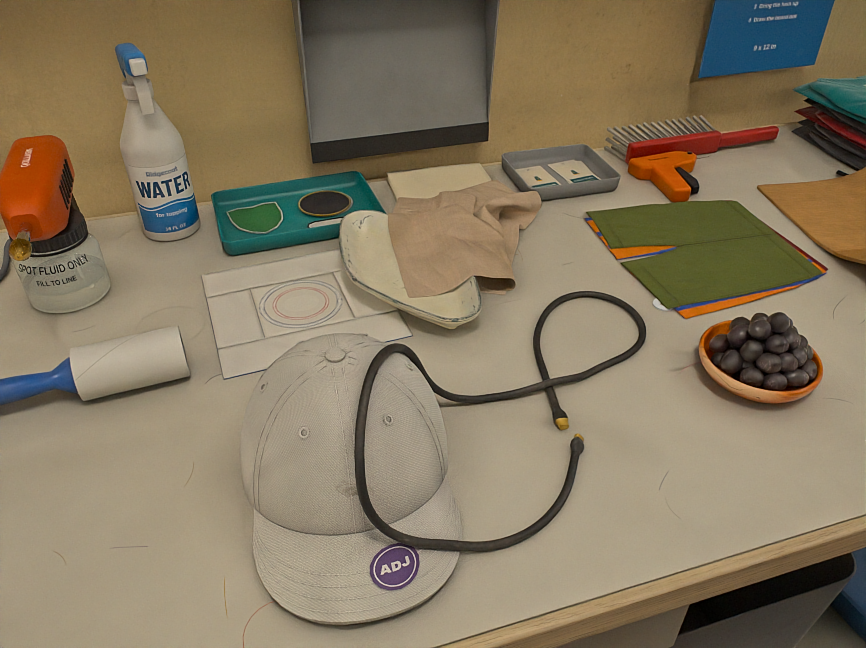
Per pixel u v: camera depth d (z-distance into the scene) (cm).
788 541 59.0
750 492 63.0
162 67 95.9
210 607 54.0
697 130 119.4
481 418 70.1
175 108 99.4
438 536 57.7
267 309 83.8
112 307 84.2
